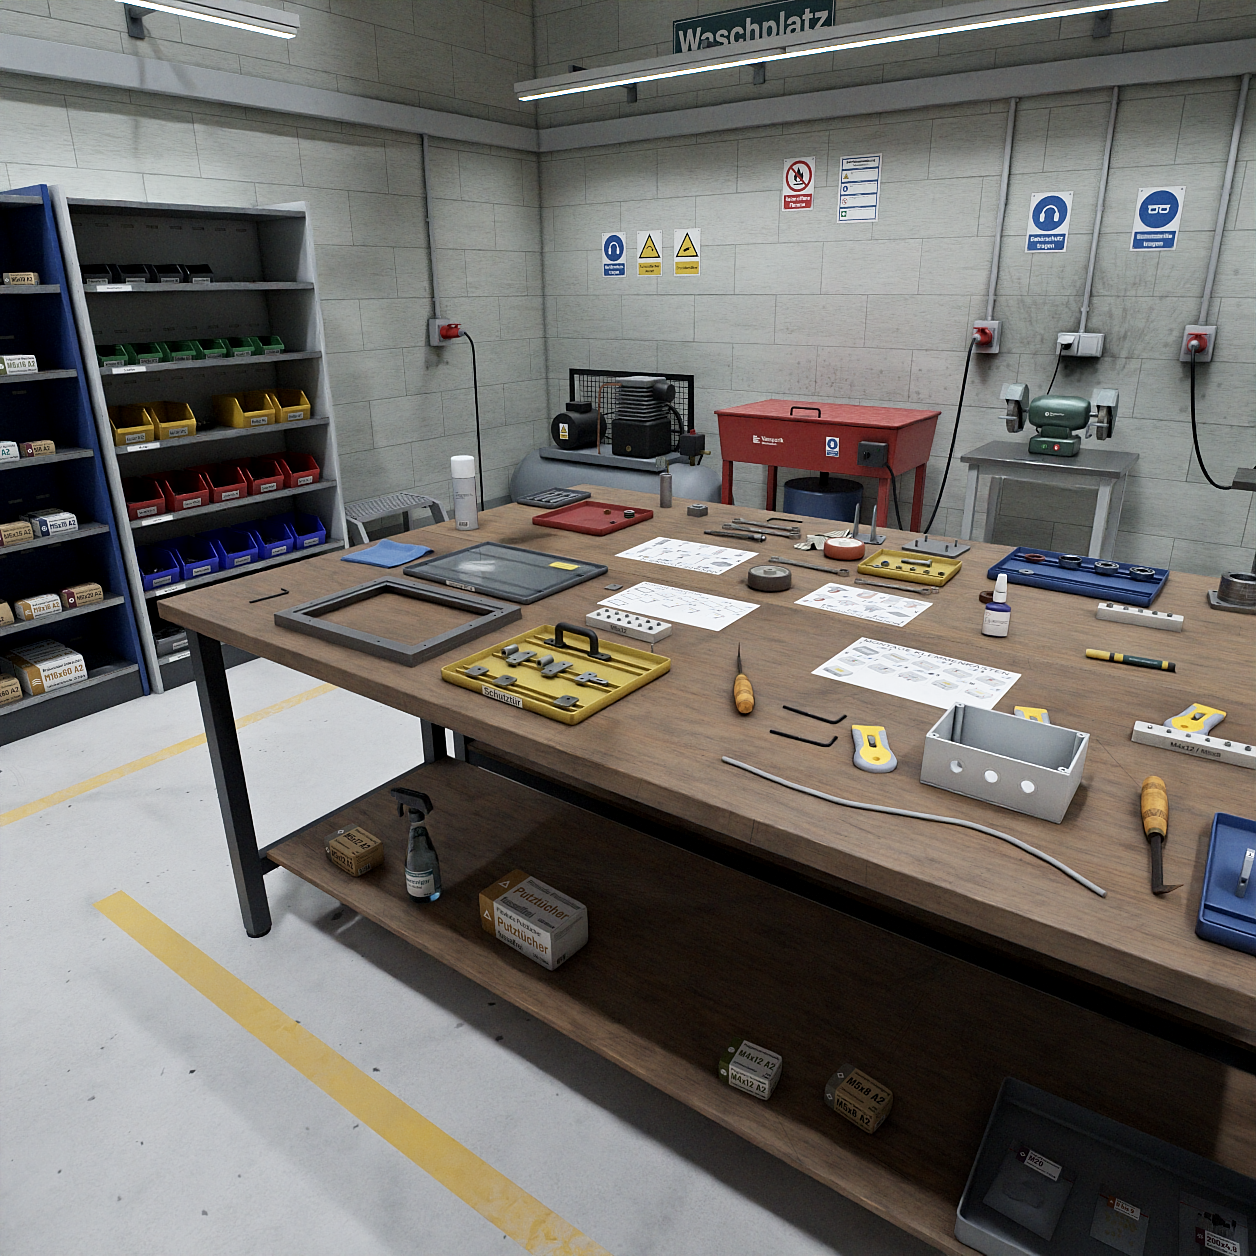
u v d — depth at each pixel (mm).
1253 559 3729
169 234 3656
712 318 4894
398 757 3128
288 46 3905
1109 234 3702
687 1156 1673
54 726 3353
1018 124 3780
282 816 2779
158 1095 1803
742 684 1448
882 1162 1409
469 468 2454
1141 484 3899
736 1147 1690
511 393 5465
